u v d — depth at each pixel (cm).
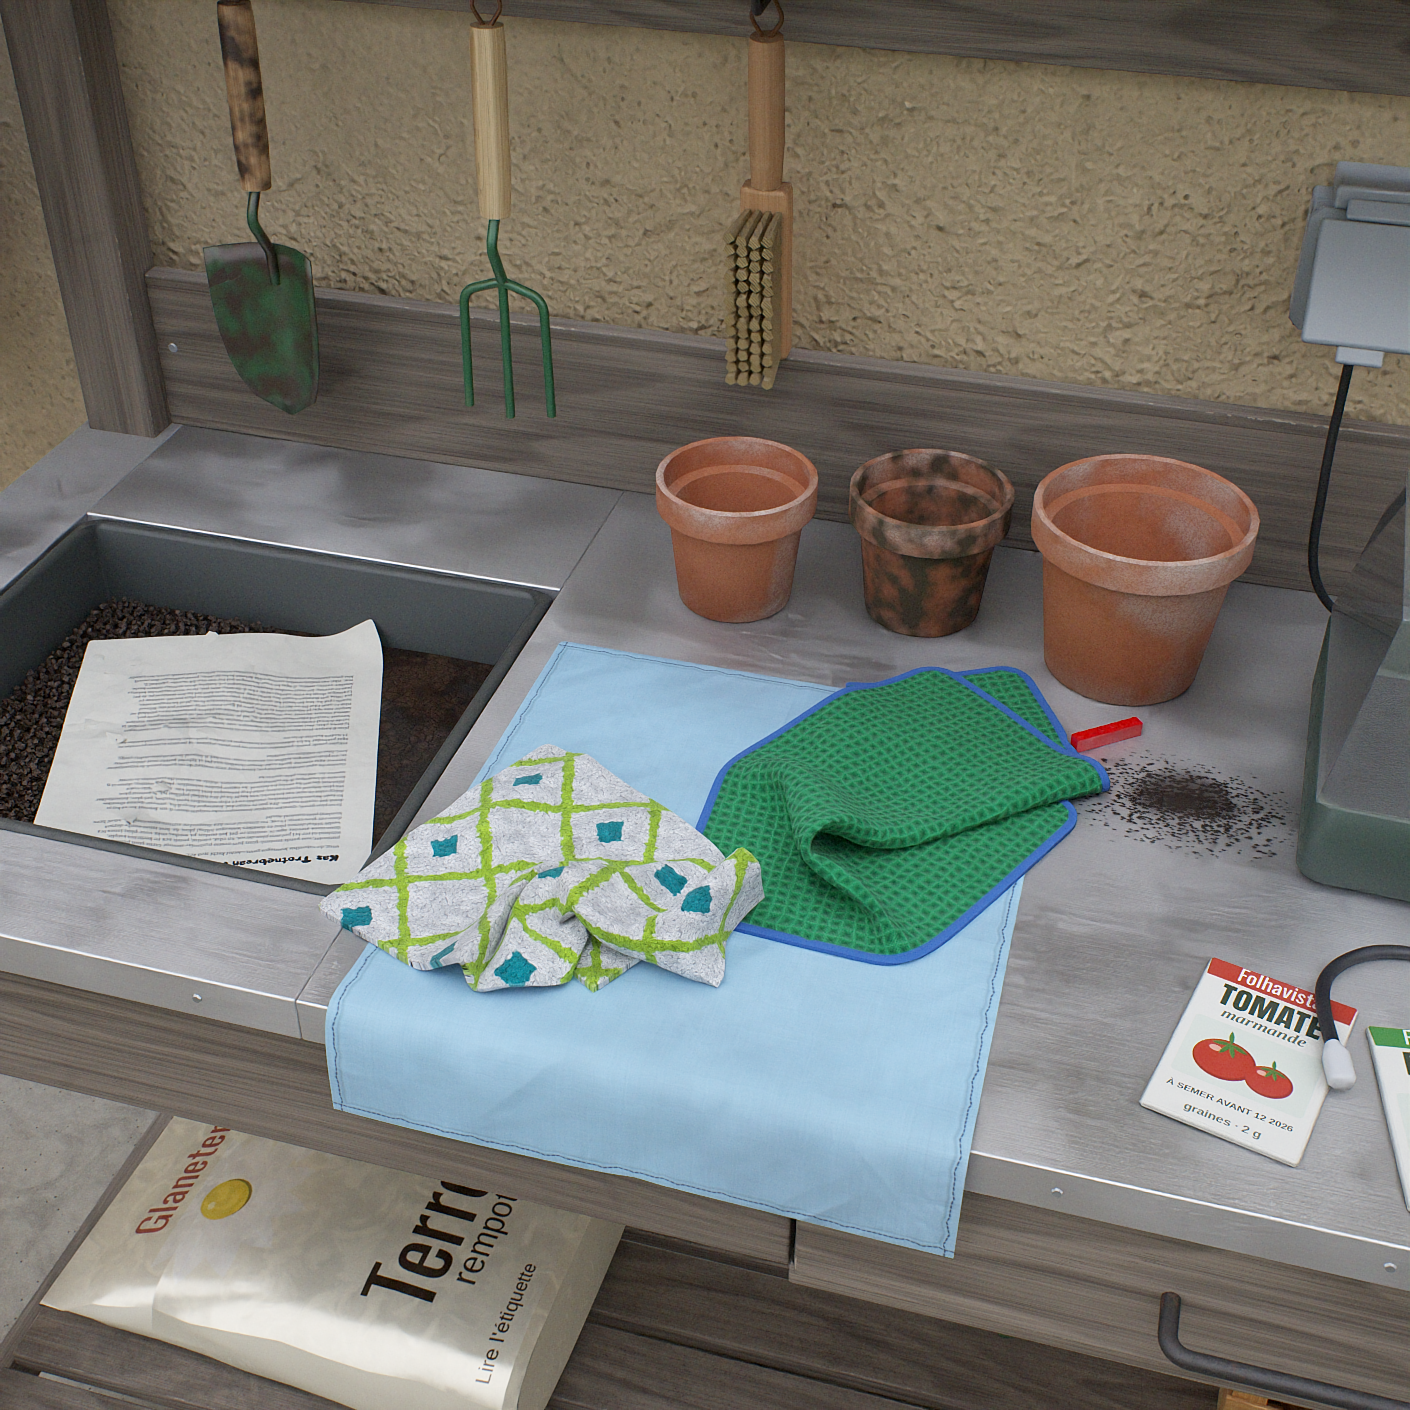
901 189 124.4
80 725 125.8
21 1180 194.3
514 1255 145.8
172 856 106.2
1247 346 123.9
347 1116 104.7
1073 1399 149.3
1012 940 100.7
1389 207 110.9
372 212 136.8
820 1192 91.7
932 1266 96.5
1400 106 112.6
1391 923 101.9
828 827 102.8
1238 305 122.5
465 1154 103.6
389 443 144.3
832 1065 93.0
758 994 97.2
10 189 144.7
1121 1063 93.4
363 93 131.5
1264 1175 87.7
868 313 130.3
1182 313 123.9
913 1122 89.7
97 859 105.8
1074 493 120.6
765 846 106.4
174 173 139.7
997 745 113.7
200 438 147.3
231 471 142.9
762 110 117.3
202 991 98.5
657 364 133.5
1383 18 106.9
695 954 97.0
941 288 127.7
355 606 133.9
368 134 133.2
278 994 97.2
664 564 132.1
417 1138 104.0
